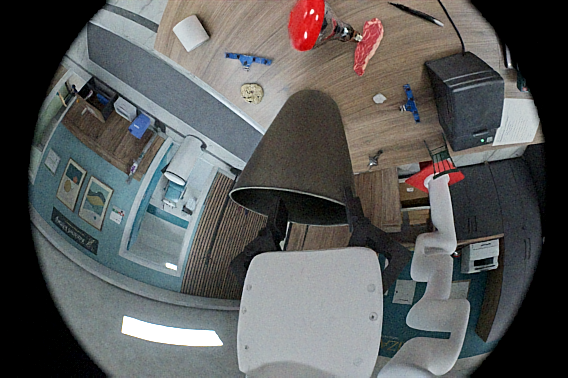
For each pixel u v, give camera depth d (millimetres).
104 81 709
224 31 206
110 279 826
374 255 86
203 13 150
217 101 1262
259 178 224
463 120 133
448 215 338
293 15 129
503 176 461
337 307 66
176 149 2409
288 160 223
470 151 263
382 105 310
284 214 168
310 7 104
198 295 2011
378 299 63
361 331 52
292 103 316
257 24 193
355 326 55
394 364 83
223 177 2770
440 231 350
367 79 263
